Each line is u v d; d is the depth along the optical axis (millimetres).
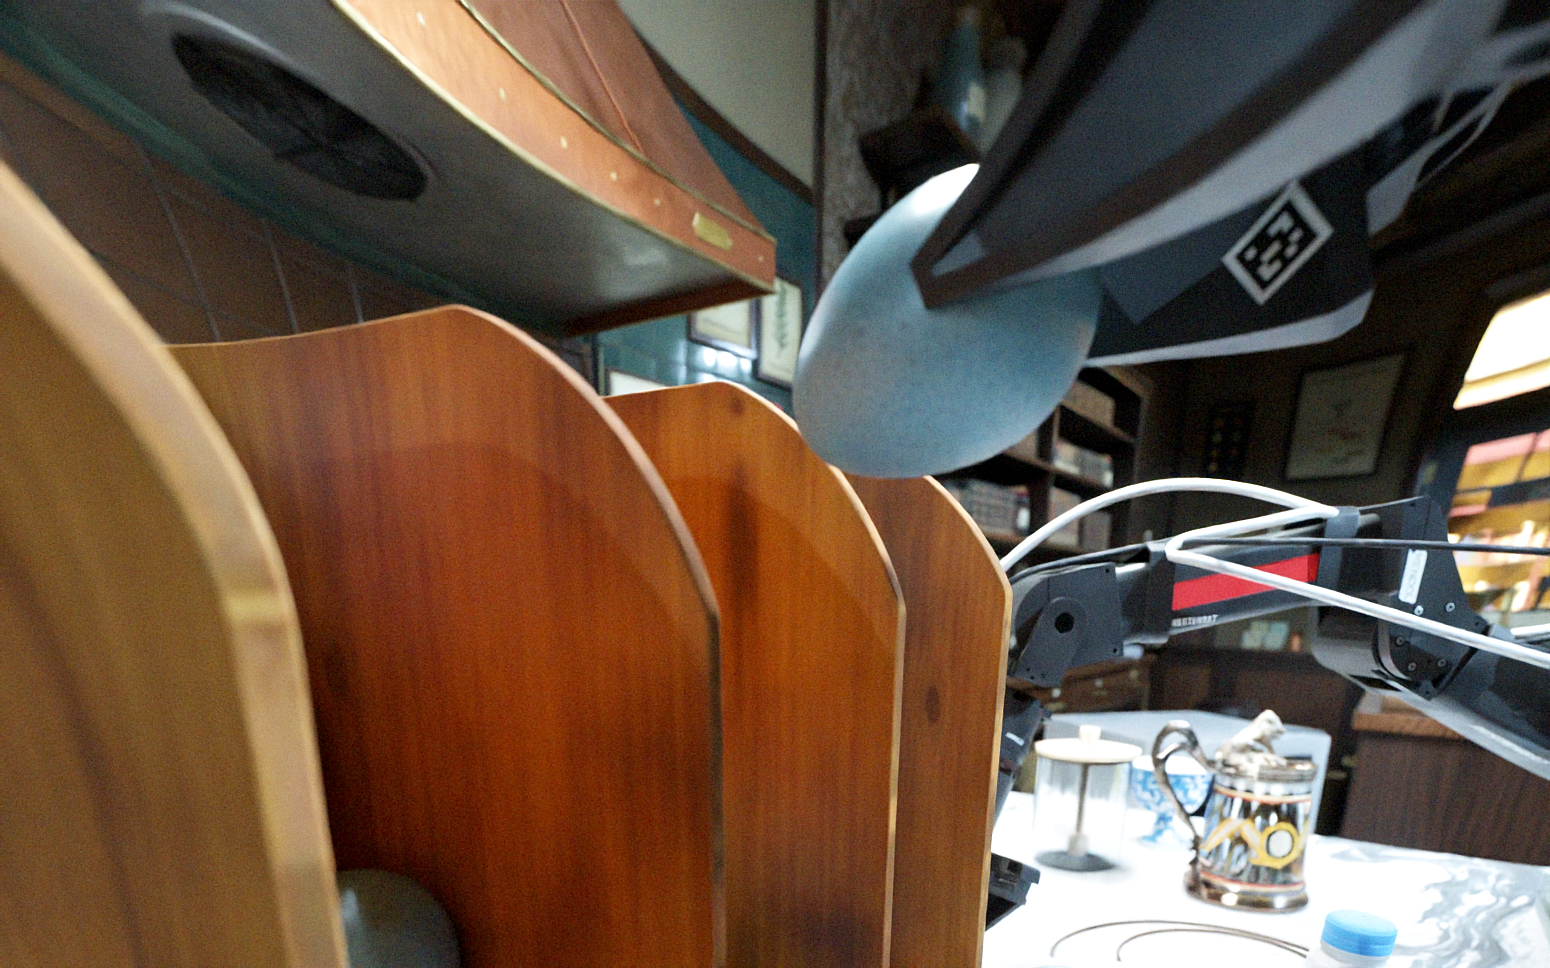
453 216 1258
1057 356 193
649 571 197
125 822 142
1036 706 593
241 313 1256
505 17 1032
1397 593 570
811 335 208
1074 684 3374
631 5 1745
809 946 322
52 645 137
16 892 172
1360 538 573
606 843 226
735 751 317
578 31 1131
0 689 149
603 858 228
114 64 1152
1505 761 1877
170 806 132
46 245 115
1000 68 2626
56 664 138
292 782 121
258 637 114
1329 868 988
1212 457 5585
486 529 220
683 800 209
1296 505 564
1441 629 568
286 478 259
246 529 114
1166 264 215
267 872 121
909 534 363
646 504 193
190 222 1219
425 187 1191
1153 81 153
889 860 296
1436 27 130
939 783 383
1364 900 883
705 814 206
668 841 215
